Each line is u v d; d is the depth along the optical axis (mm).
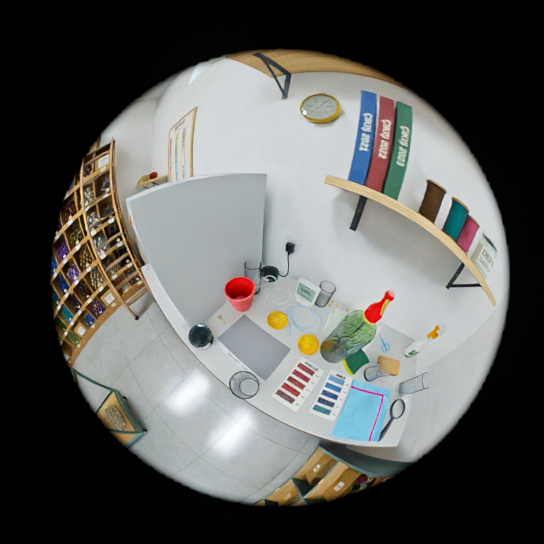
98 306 730
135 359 759
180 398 689
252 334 438
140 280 1383
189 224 254
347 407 260
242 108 268
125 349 770
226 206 319
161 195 163
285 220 530
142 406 429
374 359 385
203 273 357
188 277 314
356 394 292
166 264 242
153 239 191
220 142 426
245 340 419
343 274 520
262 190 400
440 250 237
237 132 364
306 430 218
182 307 328
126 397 380
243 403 812
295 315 516
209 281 392
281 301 559
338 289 571
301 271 632
